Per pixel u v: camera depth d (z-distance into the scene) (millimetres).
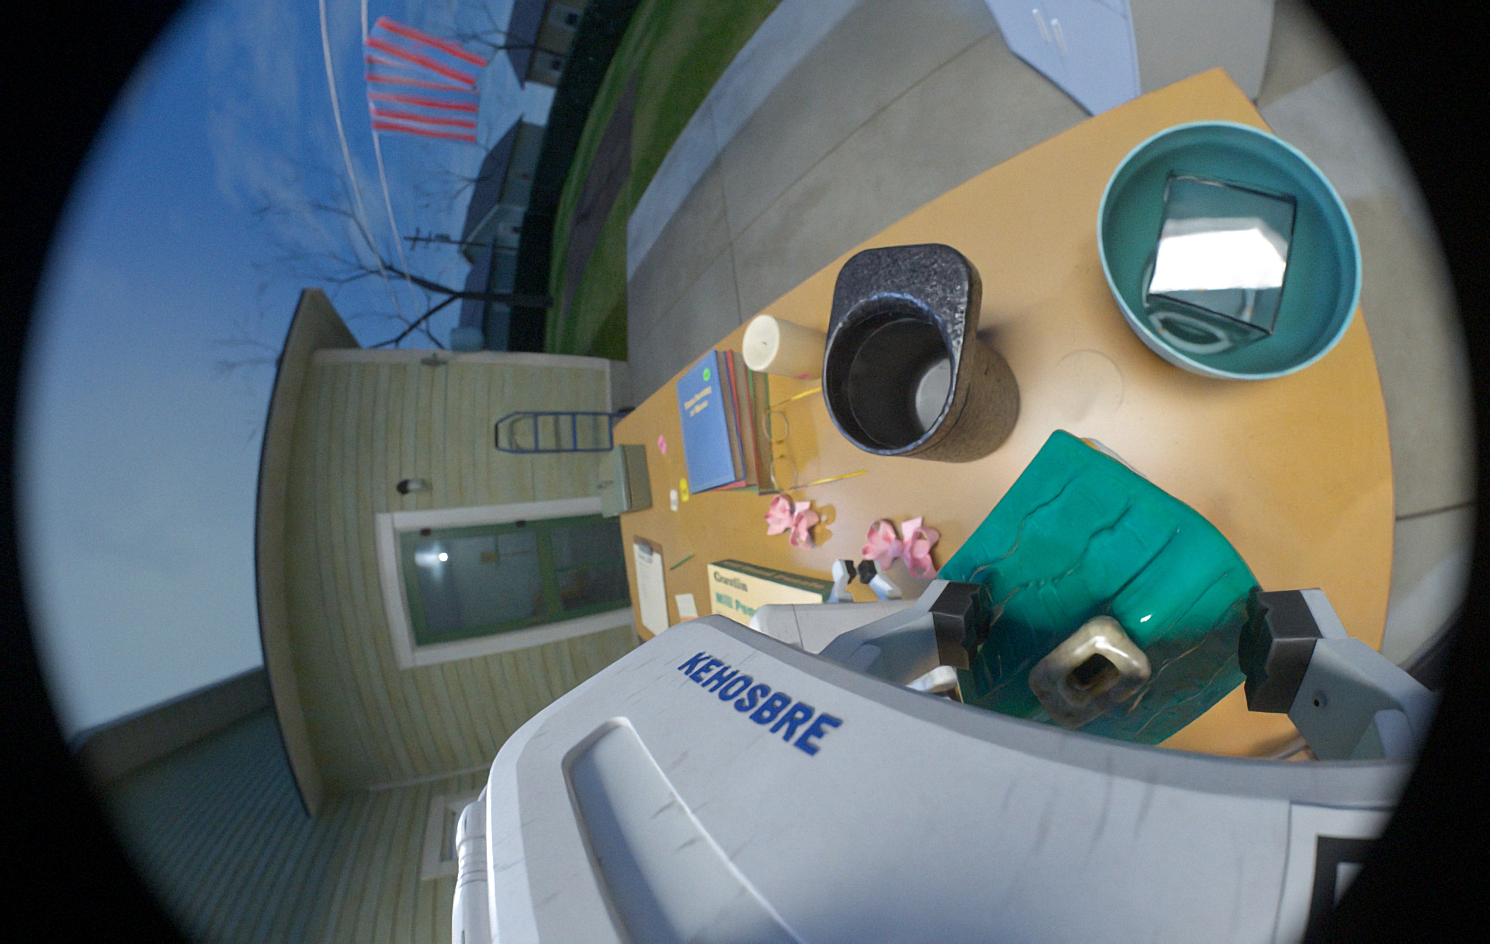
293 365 1338
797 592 444
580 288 5282
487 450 2359
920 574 356
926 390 336
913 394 345
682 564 820
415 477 1999
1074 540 66
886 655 75
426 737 1687
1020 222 237
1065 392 233
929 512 348
